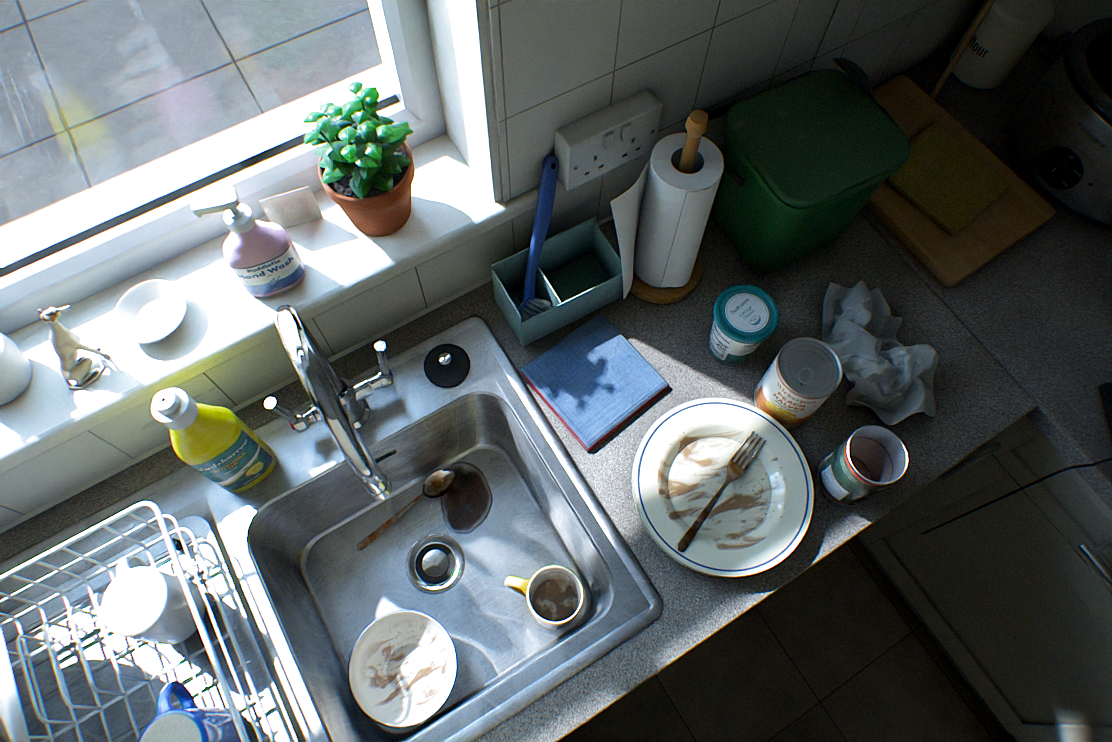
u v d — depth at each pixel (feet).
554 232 3.584
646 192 3.072
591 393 3.317
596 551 3.060
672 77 3.074
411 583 3.523
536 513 3.680
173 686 2.577
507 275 3.379
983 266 3.687
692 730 5.460
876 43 3.792
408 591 3.508
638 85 2.992
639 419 3.304
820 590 5.909
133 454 3.135
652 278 3.483
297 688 2.800
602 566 3.086
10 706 2.236
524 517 3.670
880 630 5.785
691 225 3.076
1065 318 3.569
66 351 2.622
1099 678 4.007
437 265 3.259
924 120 3.999
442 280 3.382
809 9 3.211
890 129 3.189
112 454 3.050
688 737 5.440
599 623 2.925
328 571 3.539
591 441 3.222
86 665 2.535
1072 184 3.689
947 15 3.971
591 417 3.269
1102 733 4.161
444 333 3.454
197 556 3.023
